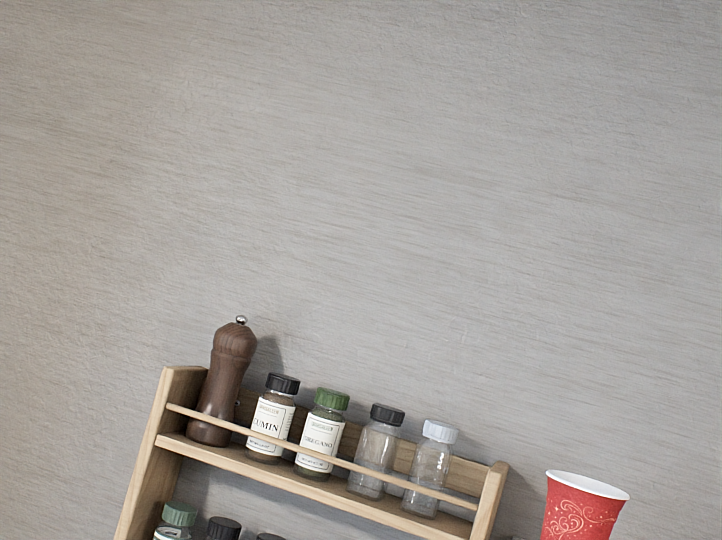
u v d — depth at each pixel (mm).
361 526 1113
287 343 1162
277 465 1091
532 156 1112
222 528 1076
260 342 1171
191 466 1175
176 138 1231
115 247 1235
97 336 1227
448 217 1129
